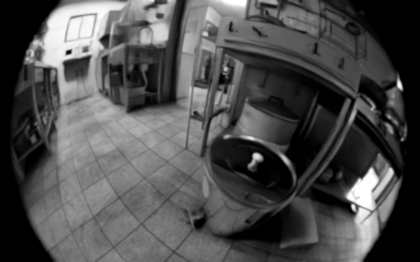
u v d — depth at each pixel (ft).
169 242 1.228
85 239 0.668
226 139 1.563
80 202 1.130
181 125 4.122
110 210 1.328
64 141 2.039
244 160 1.252
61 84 3.327
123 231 1.136
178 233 1.383
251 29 1.293
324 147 1.409
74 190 1.228
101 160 2.108
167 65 4.882
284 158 1.377
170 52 4.624
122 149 2.594
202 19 7.319
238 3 5.352
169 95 5.908
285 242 1.166
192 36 8.611
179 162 2.668
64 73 3.217
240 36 1.427
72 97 4.554
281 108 2.099
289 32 1.037
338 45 1.335
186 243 1.269
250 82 3.389
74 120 3.061
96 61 5.095
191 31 8.415
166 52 4.446
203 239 1.364
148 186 1.972
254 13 2.277
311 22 1.513
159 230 1.352
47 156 1.277
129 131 3.283
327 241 0.963
